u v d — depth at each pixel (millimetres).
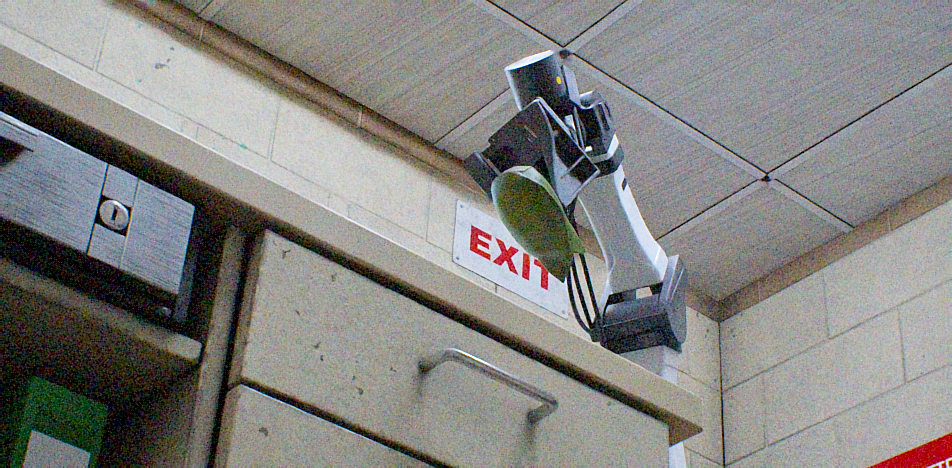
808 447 3695
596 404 1357
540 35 3387
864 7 3272
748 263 4017
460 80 3520
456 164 3729
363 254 1250
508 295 3652
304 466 1130
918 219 3723
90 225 1103
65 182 1105
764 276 4062
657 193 3807
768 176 3728
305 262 1213
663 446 1390
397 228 3516
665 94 3521
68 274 1092
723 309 4135
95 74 3149
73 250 1088
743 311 4075
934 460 3361
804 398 3771
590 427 1340
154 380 1164
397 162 3601
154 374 1157
